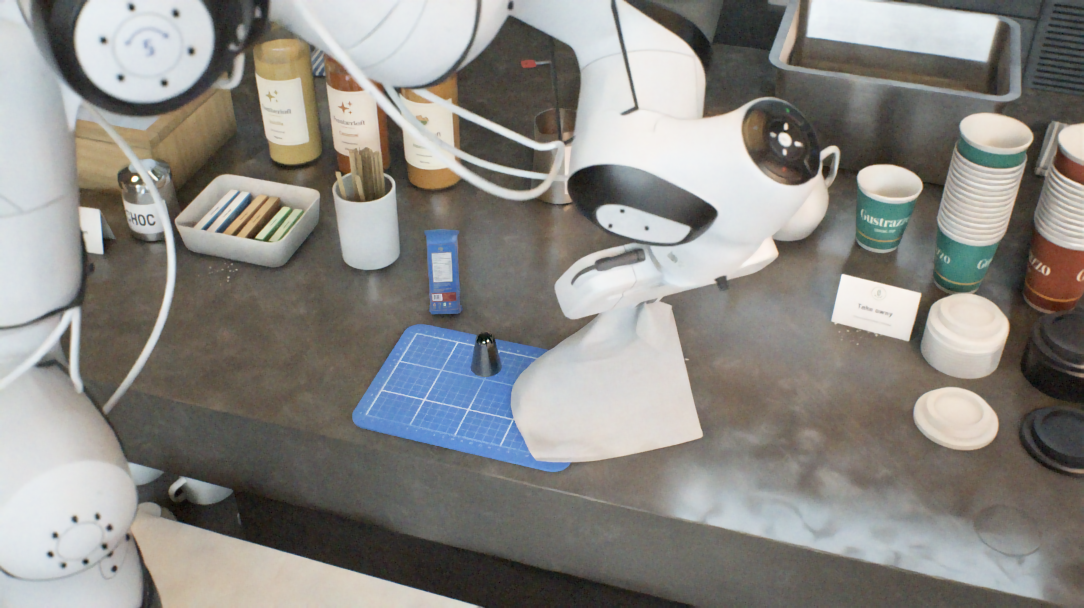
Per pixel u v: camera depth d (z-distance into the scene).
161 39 0.591
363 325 1.374
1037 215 1.336
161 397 1.282
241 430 1.272
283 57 1.563
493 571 1.323
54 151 0.675
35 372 0.774
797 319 1.379
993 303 1.305
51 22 0.579
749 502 1.158
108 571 0.850
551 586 1.307
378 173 1.414
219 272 1.455
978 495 1.162
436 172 1.576
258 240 1.464
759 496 1.164
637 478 1.184
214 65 0.620
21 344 0.786
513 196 0.743
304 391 1.286
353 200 1.466
